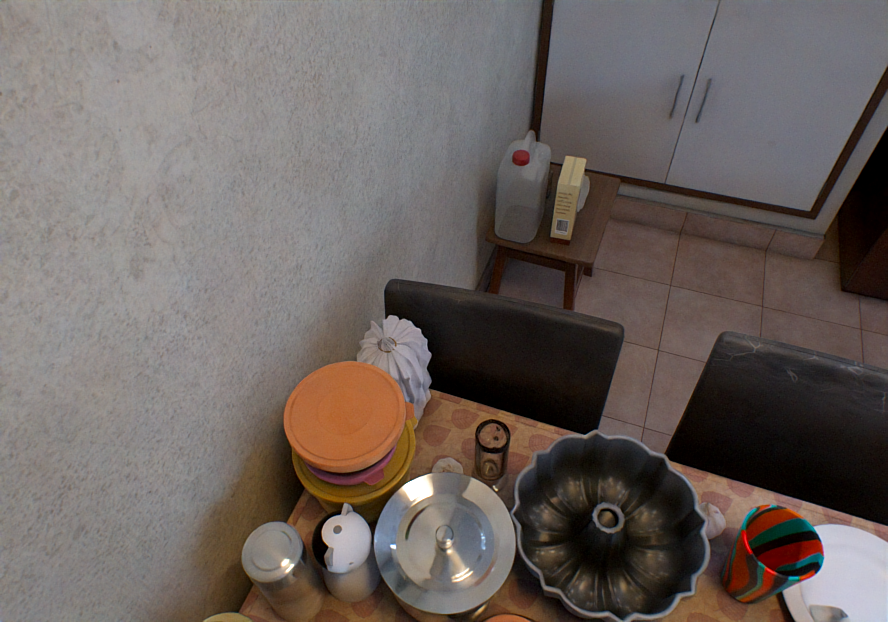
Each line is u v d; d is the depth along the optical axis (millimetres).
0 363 499
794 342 2078
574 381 1050
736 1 1808
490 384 1120
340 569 801
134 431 671
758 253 2347
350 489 865
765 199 2217
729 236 2366
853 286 2157
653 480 944
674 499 918
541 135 2357
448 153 1476
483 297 1021
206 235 703
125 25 531
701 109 2032
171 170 625
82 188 531
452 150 1500
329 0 822
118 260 589
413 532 825
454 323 1051
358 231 1097
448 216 1610
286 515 1110
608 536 851
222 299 763
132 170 578
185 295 695
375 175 1106
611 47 2029
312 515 978
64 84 491
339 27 863
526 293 2262
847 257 2233
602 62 2075
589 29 2014
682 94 2056
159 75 580
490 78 1660
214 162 685
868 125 1936
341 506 879
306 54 802
